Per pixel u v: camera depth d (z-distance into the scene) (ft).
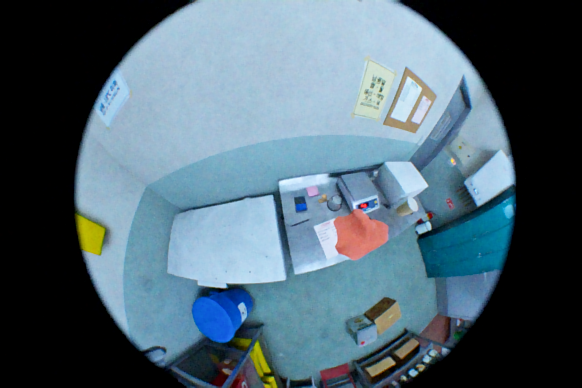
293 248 1.837
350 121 1.499
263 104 1.100
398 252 3.754
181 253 1.578
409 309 1.946
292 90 1.007
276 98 1.067
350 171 2.580
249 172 2.116
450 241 1.784
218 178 2.009
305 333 2.285
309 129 1.572
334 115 1.391
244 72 0.688
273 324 2.523
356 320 2.234
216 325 1.237
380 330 1.503
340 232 1.944
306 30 0.350
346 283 3.396
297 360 1.414
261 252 1.765
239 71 0.659
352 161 2.445
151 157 0.939
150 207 1.369
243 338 1.689
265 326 2.445
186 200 2.273
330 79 0.902
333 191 2.450
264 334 2.210
